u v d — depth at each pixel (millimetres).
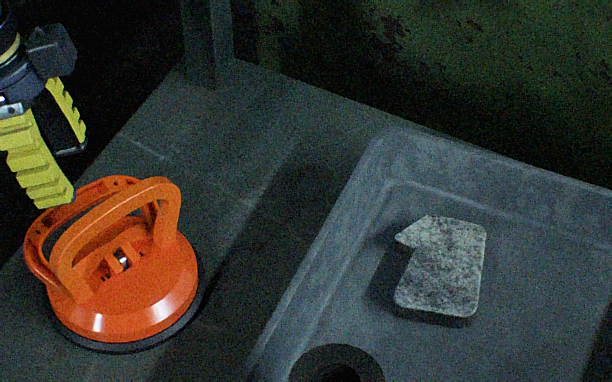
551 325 930
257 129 1062
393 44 1202
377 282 956
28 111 816
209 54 1062
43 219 938
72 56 811
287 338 898
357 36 1218
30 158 821
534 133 1196
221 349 923
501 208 994
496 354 914
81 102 1820
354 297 948
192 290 934
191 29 1051
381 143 987
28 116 814
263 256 977
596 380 900
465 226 968
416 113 1256
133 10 1943
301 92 1089
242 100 1084
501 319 934
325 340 924
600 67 1099
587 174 1201
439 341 922
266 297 952
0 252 1648
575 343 920
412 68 1213
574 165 1200
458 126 1240
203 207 1009
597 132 1155
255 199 1014
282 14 1247
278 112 1074
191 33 1055
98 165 1039
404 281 935
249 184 1024
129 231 938
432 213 977
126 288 923
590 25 1071
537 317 934
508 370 906
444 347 919
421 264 945
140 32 1912
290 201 1012
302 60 1281
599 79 1109
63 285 904
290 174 1030
